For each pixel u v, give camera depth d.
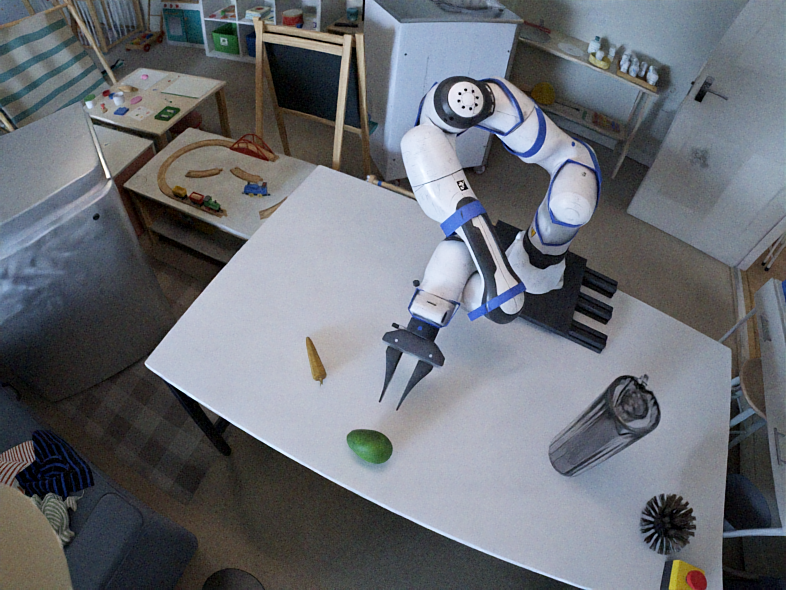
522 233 1.232
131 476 1.602
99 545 0.924
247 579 1.410
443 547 1.542
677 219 2.473
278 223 1.343
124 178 2.028
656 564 0.819
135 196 2.001
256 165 2.043
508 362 1.120
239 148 2.072
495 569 1.491
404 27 1.750
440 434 1.006
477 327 1.174
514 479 0.949
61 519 1.044
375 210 1.394
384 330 1.155
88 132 1.305
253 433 0.982
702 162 2.119
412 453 0.978
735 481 1.463
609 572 0.815
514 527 0.886
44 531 0.339
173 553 1.208
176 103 2.259
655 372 1.117
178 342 1.098
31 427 1.239
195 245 2.128
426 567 1.496
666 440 1.001
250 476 1.660
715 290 2.348
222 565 1.447
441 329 1.165
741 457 1.721
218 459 1.687
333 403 1.036
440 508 0.909
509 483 0.944
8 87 2.104
